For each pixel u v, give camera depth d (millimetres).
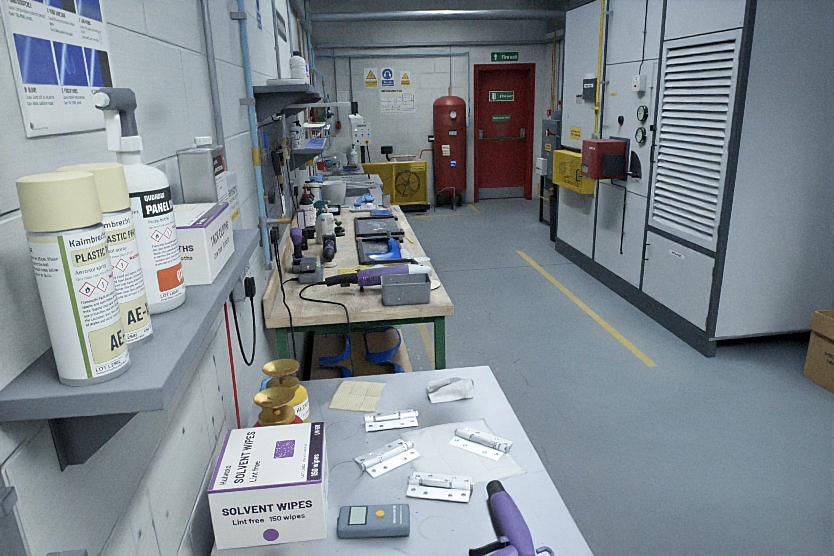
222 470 1063
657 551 2186
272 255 2461
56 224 511
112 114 667
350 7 8380
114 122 669
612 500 2474
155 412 980
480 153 9406
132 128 702
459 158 8695
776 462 2681
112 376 570
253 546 1054
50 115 678
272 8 3145
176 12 1262
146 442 928
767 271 3646
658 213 4249
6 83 594
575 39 5507
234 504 1022
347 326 2259
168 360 608
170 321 718
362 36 8517
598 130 5151
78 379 556
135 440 883
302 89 2275
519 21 8735
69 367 552
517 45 8835
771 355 3766
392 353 3415
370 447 1349
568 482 2600
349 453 1328
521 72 9111
